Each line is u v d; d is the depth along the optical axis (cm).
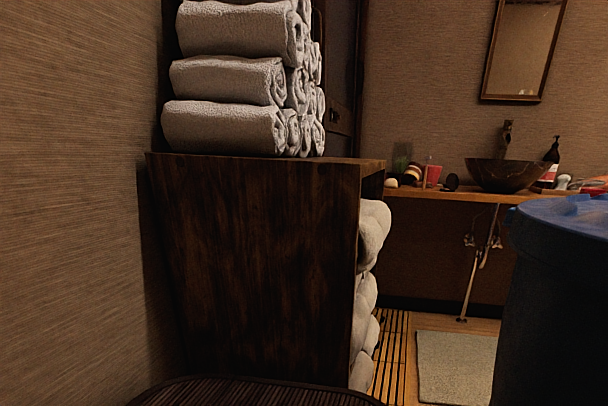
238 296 52.8
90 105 37.9
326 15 124.7
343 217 44.9
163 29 46.8
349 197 43.6
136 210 46.2
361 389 65.4
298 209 45.2
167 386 50.1
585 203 50.3
